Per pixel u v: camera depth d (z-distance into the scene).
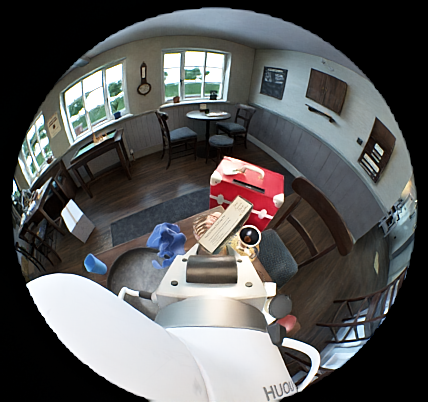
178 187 1.726
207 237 0.218
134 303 0.340
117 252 0.453
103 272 0.369
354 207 1.153
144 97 1.354
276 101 1.648
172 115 1.876
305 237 0.691
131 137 1.789
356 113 0.546
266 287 0.337
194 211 1.514
